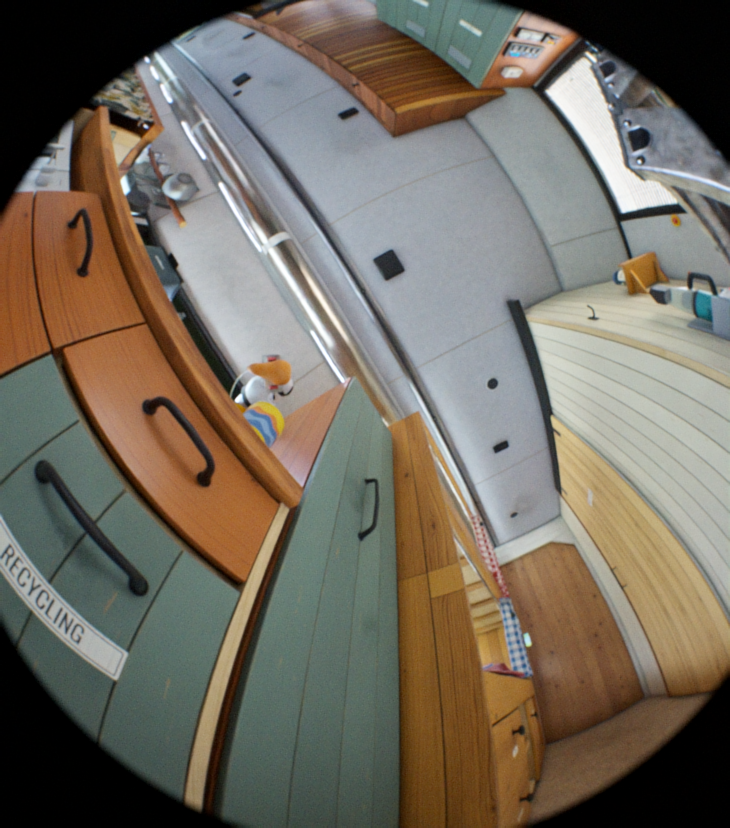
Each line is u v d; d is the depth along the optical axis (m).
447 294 1.322
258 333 1.229
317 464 0.525
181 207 0.842
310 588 0.316
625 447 0.780
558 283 1.230
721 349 0.219
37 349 0.075
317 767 0.092
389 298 1.343
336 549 0.426
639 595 0.691
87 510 0.106
